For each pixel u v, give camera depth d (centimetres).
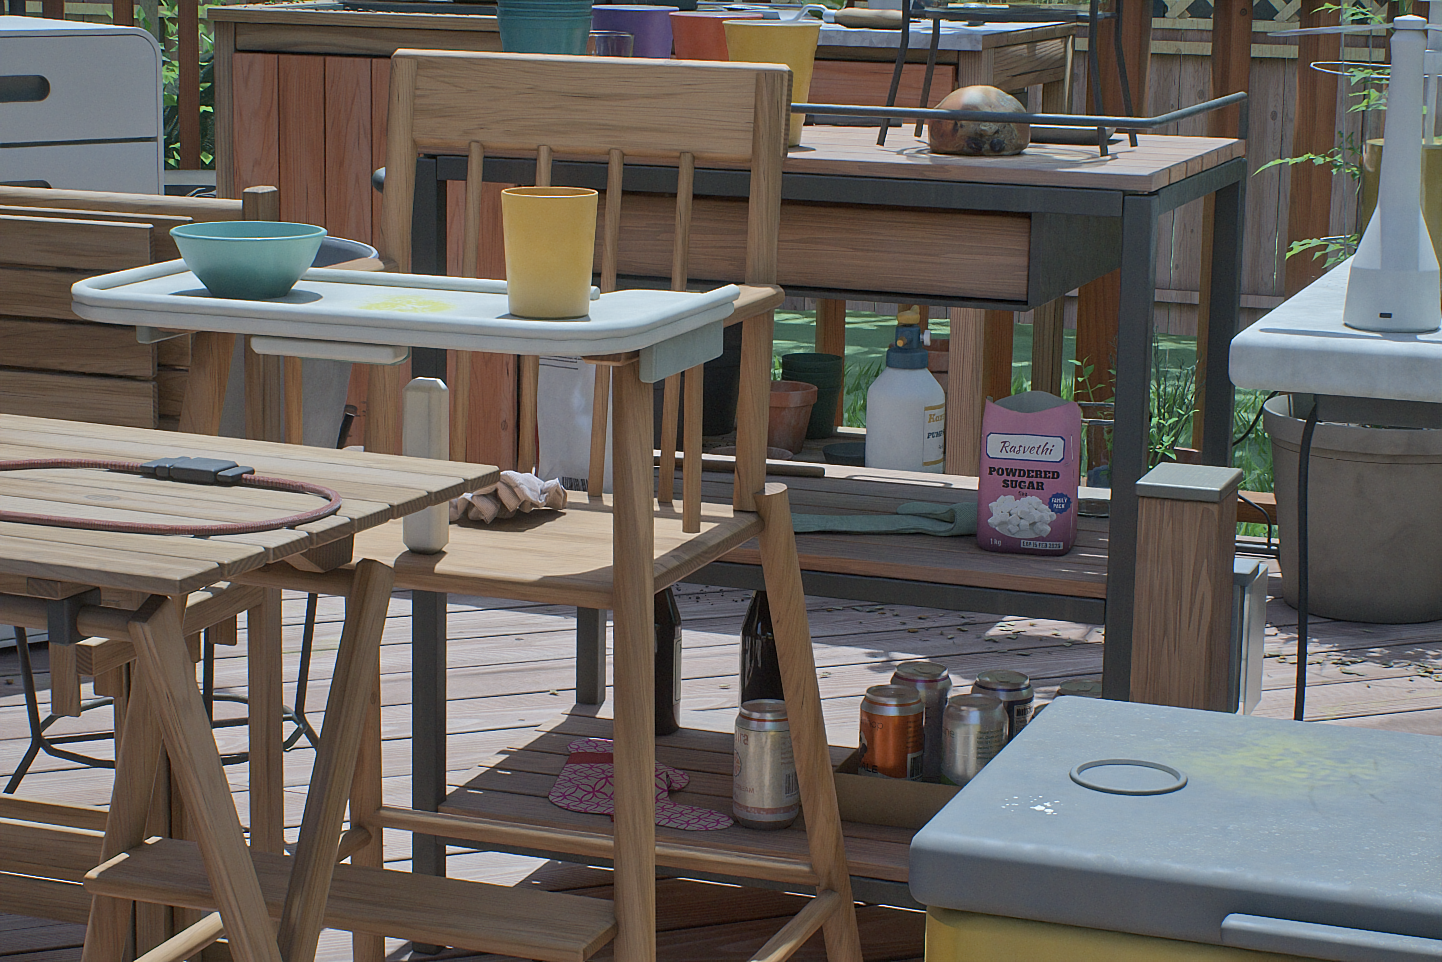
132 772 245.4
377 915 231.0
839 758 330.8
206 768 177.8
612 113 265.3
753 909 330.1
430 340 219.3
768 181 260.0
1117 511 280.4
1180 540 251.2
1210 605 251.3
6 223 278.0
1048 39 488.9
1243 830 211.2
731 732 340.3
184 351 282.1
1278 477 472.0
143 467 195.0
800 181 285.4
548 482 256.6
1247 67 503.6
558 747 333.0
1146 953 205.5
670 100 263.4
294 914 193.3
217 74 496.9
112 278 238.0
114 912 245.8
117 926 245.9
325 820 194.6
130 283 240.5
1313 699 421.0
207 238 229.3
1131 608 281.5
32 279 278.2
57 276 277.2
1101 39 509.8
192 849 245.4
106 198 292.9
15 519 180.8
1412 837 210.3
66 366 278.6
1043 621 462.9
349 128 488.6
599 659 350.1
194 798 177.8
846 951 277.1
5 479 193.7
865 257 288.9
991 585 286.4
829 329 535.6
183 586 168.1
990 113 278.2
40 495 188.9
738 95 261.3
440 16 479.5
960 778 305.9
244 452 204.6
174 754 176.2
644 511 231.8
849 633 453.5
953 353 461.7
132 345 275.8
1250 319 1151.1
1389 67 475.1
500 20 301.5
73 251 276.1
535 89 267.7
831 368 513.8
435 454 240.9
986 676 317.9
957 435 463.8
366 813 289.9
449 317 218.9
